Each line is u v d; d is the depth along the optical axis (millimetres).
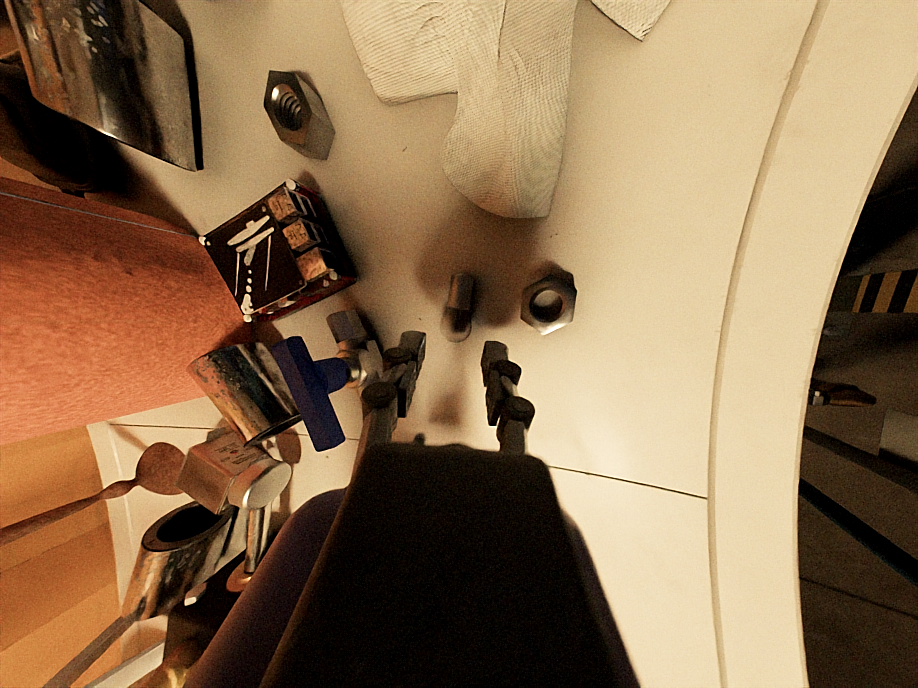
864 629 974
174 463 309
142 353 204
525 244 167
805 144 130
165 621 362
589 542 189
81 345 186
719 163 137
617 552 185
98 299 189
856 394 596
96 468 439
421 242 188
